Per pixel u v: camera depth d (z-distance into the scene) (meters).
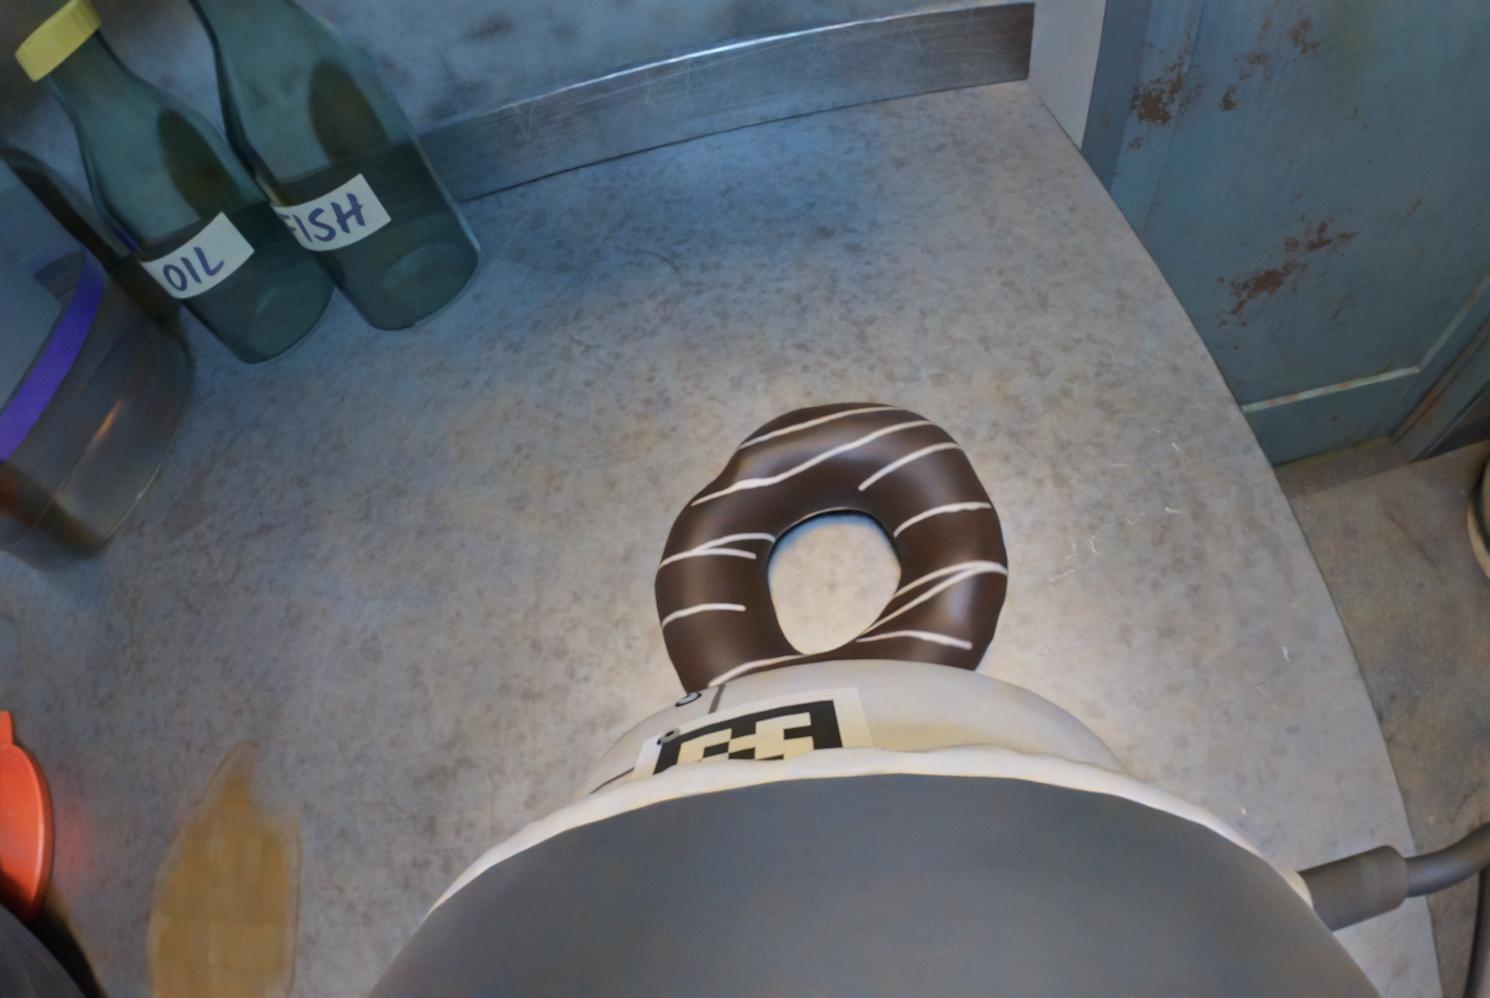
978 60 0.352
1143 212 0.560
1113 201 0.310
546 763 0.230
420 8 0.298
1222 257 0.634
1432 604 0.899
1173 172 0.538
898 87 0.363
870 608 0.238
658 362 0.303
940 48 0.344
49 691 0.275
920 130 0.353
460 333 0.333
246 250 0.299
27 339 0.241
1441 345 0.809
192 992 0.198
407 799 0.229
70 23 0.190
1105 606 0.224
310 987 0.199
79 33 0.196
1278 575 0.217
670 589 0.218
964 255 0.306
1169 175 0.541
